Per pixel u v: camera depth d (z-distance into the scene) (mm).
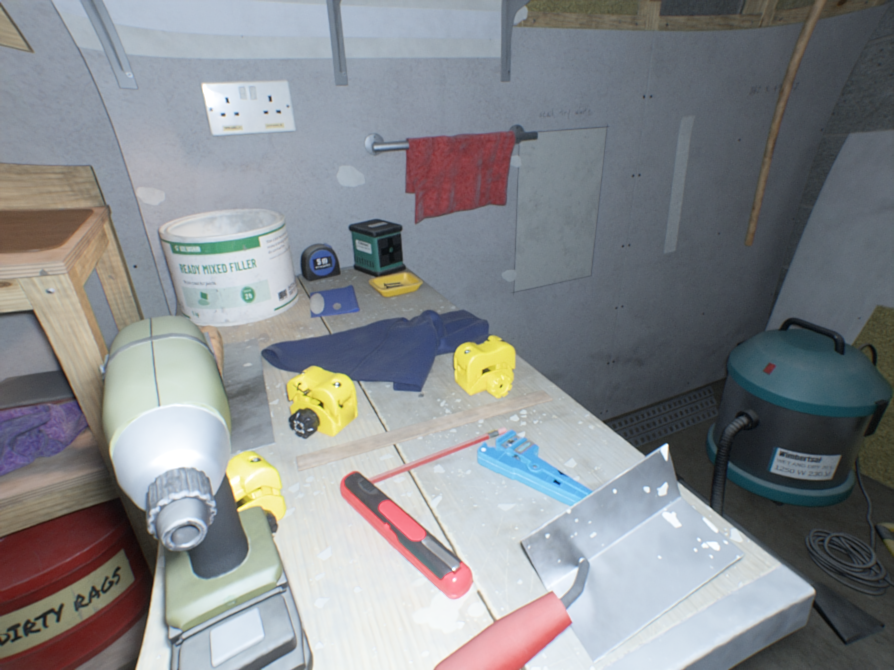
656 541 372
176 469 209
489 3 1028
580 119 1230
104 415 237
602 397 1687
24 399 900
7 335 962
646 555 366
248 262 788
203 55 855
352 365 673
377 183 1071
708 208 1554
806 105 1565
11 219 794
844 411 1193
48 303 638
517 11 1015
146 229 917
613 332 1585
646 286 1568
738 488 1448
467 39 1037
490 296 1318
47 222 784
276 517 436
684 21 1267
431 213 1076
